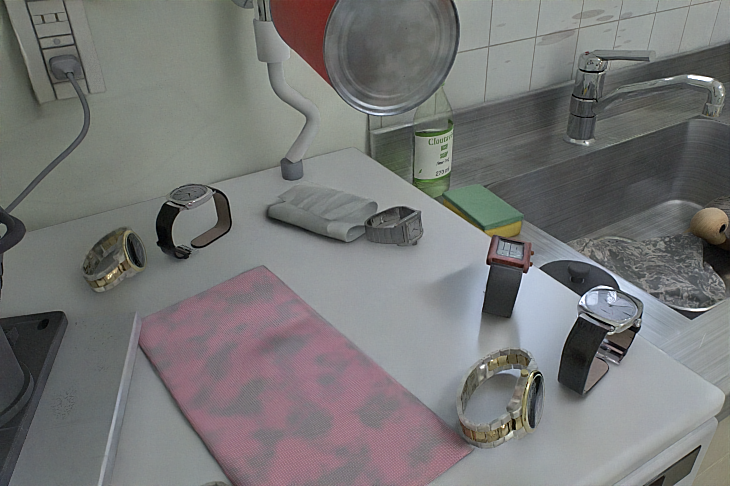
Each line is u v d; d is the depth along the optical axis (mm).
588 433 395
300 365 455
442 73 360
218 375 447
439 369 450
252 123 773
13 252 614
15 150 644
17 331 461
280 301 525
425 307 514
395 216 632
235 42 714
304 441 393
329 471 372
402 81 353
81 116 663
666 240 1017
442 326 492
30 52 590
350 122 851
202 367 455
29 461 368
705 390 424
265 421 408
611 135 1052
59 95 621
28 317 475
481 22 883
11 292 554
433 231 622
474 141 971
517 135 1018
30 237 639
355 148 817
